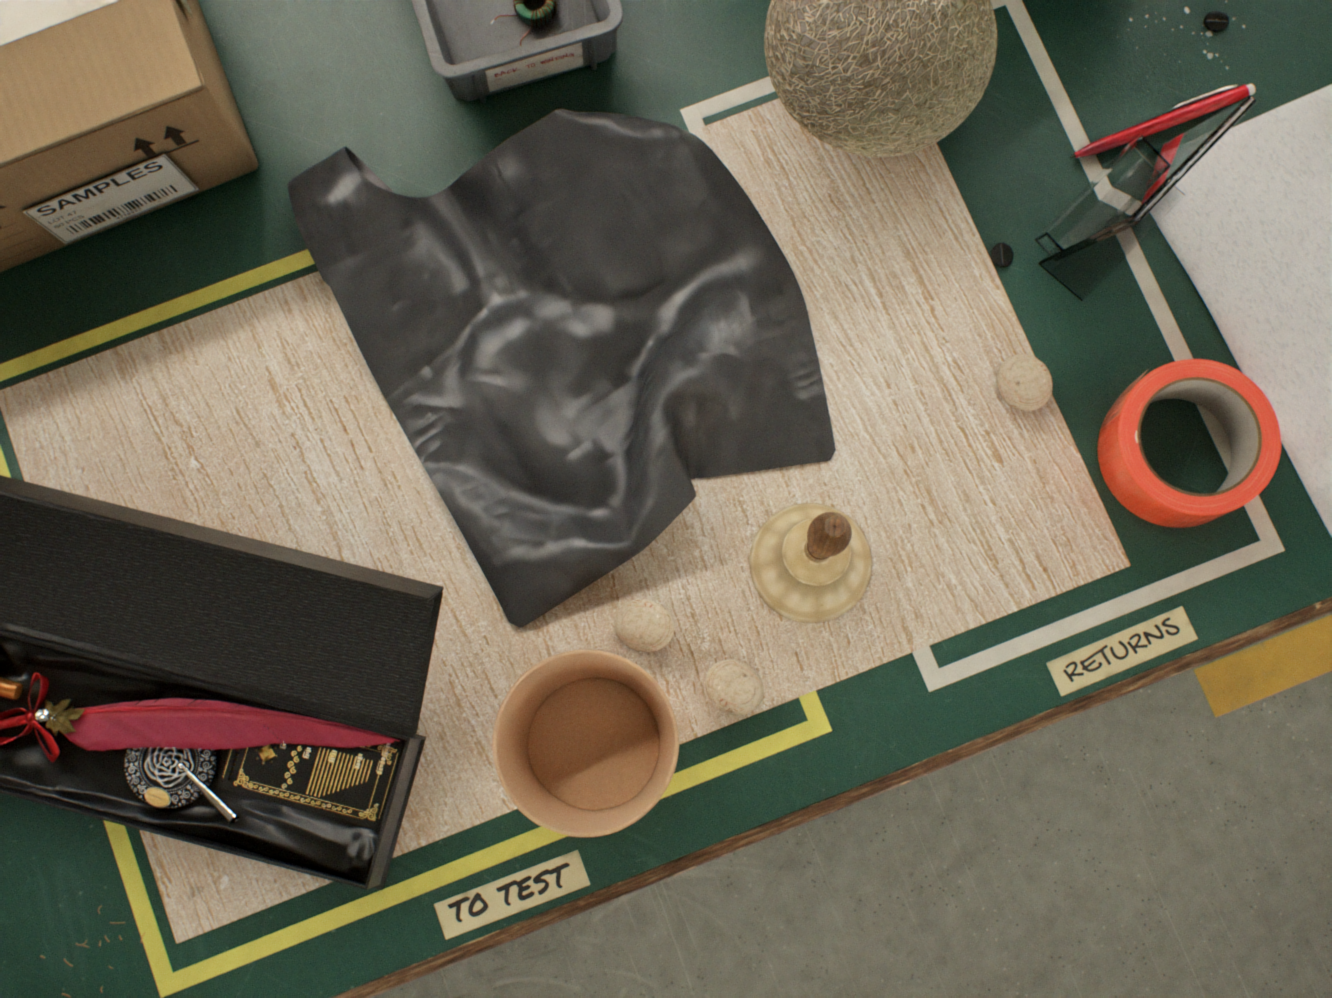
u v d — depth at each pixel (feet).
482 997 5.477
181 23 3.028
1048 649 3.217
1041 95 3.436
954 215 3.384
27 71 2.991
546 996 5.474
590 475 3.236
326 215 3.303
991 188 3.399
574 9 3.485
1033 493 3.271
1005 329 3.336
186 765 3.099
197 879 3.156
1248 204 3.379
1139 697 5.628
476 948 3.127
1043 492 3.271
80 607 3.078
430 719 3.206
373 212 3.300
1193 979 5.449
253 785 3.087
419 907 3.144
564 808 3.106
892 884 5.524
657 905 5.524
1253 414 3.129
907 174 3.403
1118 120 3.423
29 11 3.011
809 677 3.209
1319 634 5.657
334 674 3.047
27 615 3.098
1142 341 3.332
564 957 5.497
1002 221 3.385
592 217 3.279
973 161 3.411
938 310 3.346
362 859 3.040
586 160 3.269
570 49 3.341
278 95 3.465
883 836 5.555
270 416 3.328
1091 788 5.573
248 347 3.356
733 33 3.474
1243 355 3.317
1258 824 5.541
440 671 3.224
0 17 3.010
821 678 3.208
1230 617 3.222
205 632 3.058
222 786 3.088
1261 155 3.399
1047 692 3.201
